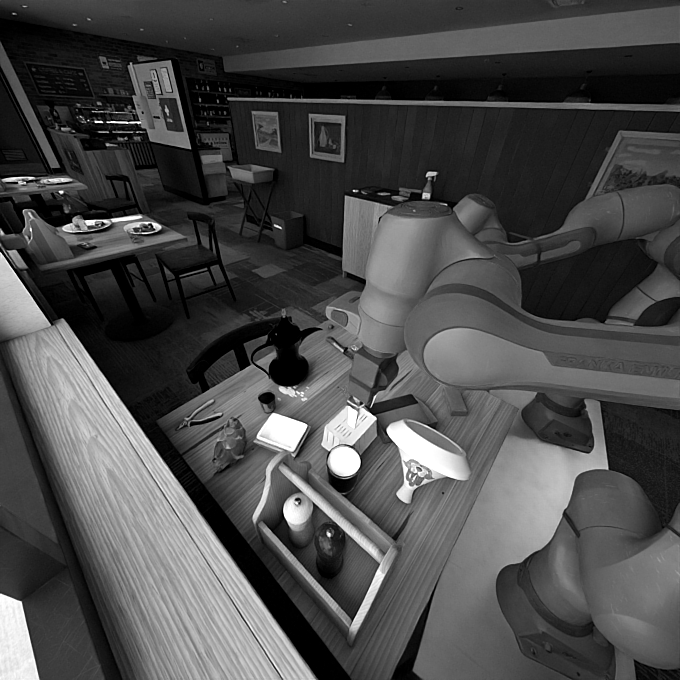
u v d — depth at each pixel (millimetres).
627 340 207
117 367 2049
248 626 408
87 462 581
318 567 564
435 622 621
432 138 2513
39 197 3233
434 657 580
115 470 571
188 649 386
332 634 519
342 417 782
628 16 4723
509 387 250
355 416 493
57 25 7468
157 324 2429
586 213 639
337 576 573
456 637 604
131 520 503
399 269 313
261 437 772
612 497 467
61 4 5819
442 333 238
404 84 10808
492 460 799
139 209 3866
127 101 9331
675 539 367
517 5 4698
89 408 684
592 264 2178
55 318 967
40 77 7851
